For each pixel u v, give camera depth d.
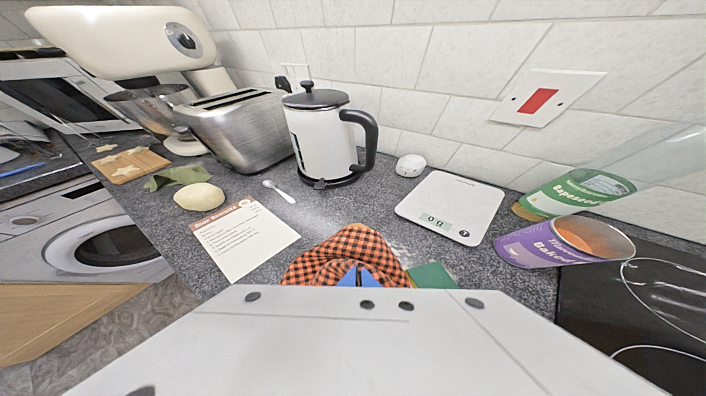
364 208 0.369
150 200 0.409
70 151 0.592
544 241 0.217
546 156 0.305
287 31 0.373
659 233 0.305
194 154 0.523
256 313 0.059
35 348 0.816
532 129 0.286
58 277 0.694
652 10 0.166
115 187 0.447
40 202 0.547
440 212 0.334
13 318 0.656
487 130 0.322
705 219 0.262
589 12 0.183
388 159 0.493
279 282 0.270
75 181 0.575
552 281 0.257
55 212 0.582
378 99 0.387
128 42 0.345
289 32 0.372
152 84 0.413
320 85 0.440
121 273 0.865
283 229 0.338
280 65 0.447
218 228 0.345
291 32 0.370
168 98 0.412
